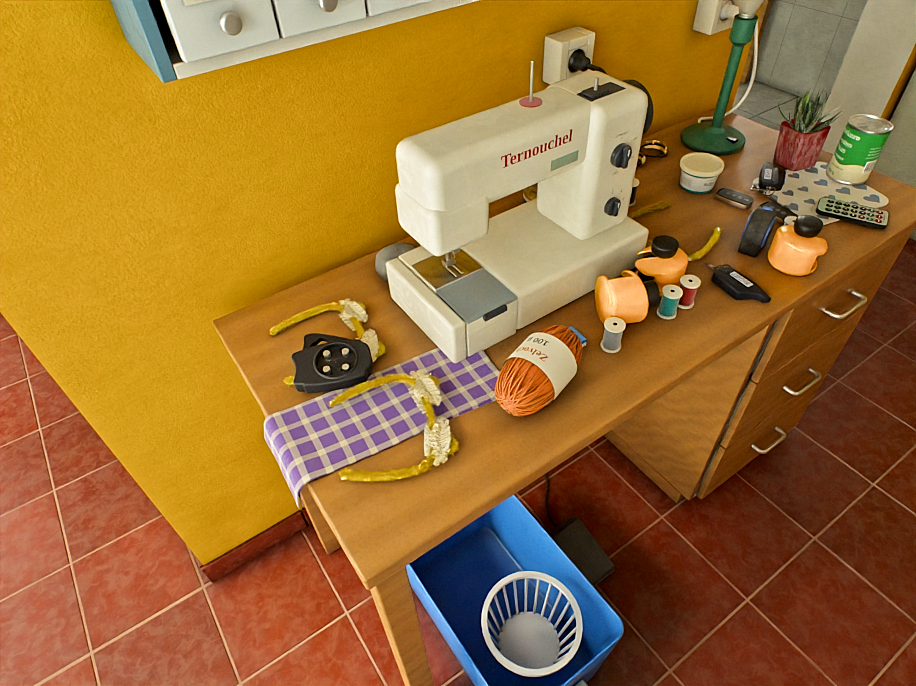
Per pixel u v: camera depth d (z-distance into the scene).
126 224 0.850
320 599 1.402
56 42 0.688
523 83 1.113
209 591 1.426
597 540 1.477
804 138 1.152
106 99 0.748
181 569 1.467
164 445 1.121
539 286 0.882
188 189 0.871
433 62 0.980
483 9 0.977
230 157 0.879
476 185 0.759
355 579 1.432
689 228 1.089
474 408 0.817
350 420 0.810
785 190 1.157
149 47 0.606
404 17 0.740
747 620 1.332
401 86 0.972
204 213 0.906
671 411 1.389
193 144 0.839
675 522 1.502
